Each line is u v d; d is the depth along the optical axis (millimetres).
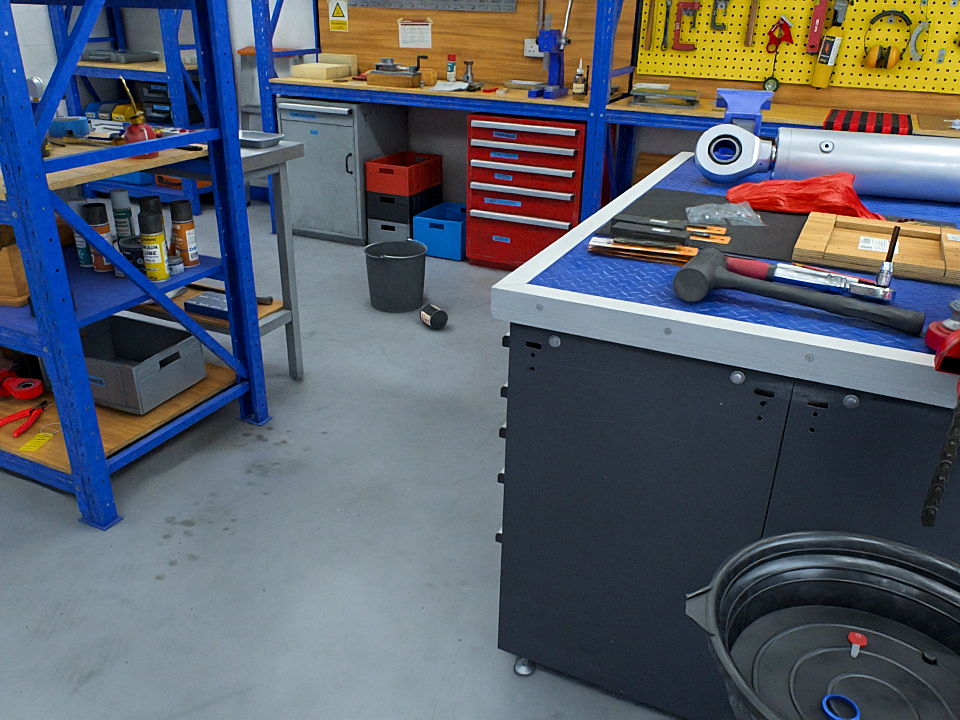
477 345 3349
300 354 2993
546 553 1544
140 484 2366
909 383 1115
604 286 1374
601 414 1373
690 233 1562
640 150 4279
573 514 1480
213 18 2165
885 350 1140
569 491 1464
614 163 4367
